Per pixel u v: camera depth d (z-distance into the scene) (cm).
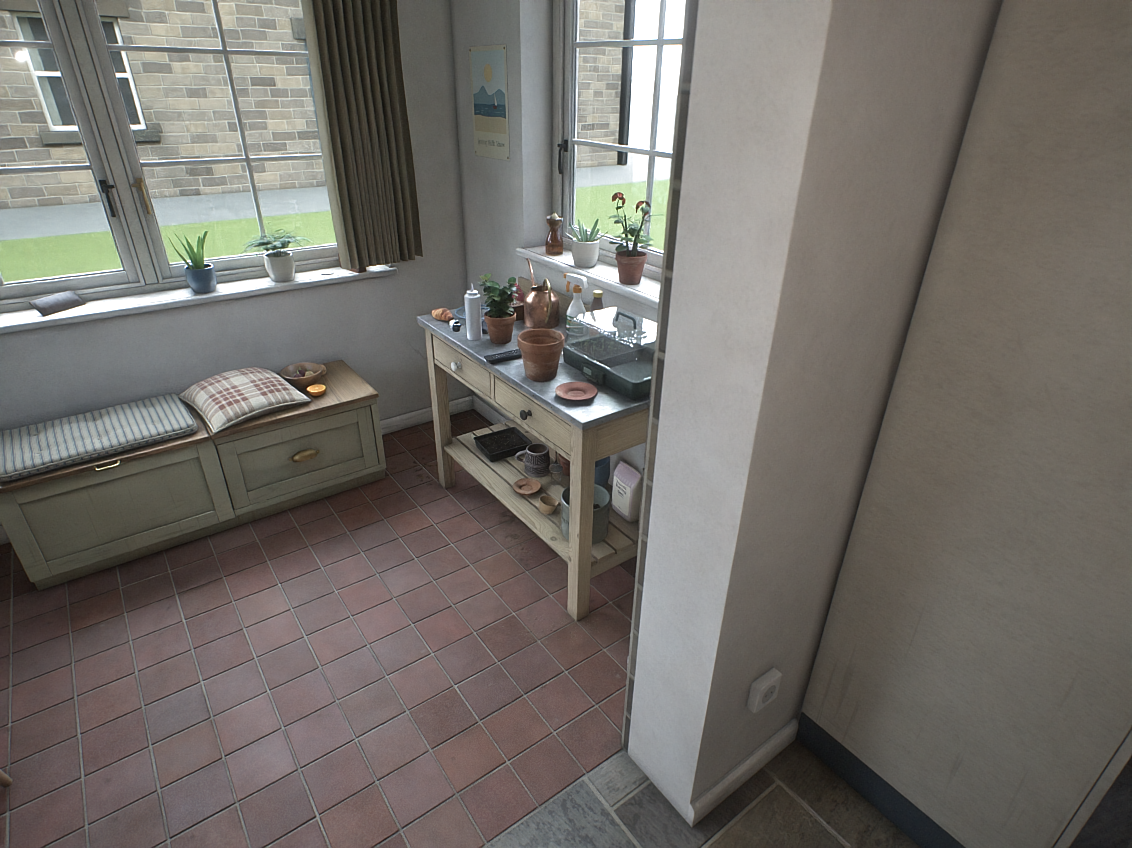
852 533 150.7
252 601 230.2
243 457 255.1
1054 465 112.9
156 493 240.1
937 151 109.5
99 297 255.0
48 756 177.5
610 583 241.9
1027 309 109.7
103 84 231.0
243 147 266.0
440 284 324.7
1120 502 106.6
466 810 166.8
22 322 231.0
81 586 235.2
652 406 130.8
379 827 162.4
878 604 150.3
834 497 140.5
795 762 180.1
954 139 111.2
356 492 290.7
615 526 236.6
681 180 108.5
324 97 251.6
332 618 223.7
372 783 172.5
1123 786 176.0
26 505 216.9
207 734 184.1
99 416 243.6
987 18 102.7
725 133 98.9
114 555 239.2
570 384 202.2
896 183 105.9
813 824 165.2
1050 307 107.0
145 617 222.6
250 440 253.2
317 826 162.3
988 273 113.0
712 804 166.4
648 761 172.7
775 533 130.4
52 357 241.8
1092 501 109.8
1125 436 103.6
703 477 124.3
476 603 231.4
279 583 238.9
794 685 173.1
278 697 195.3
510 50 250.6
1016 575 123.3
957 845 151.6
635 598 155.7
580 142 258.2
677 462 129.3
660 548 141.9
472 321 234.6
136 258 257.1
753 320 104.4
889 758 160.2
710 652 137.7
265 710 191.3
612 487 258.1
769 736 177.4
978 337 117.1
